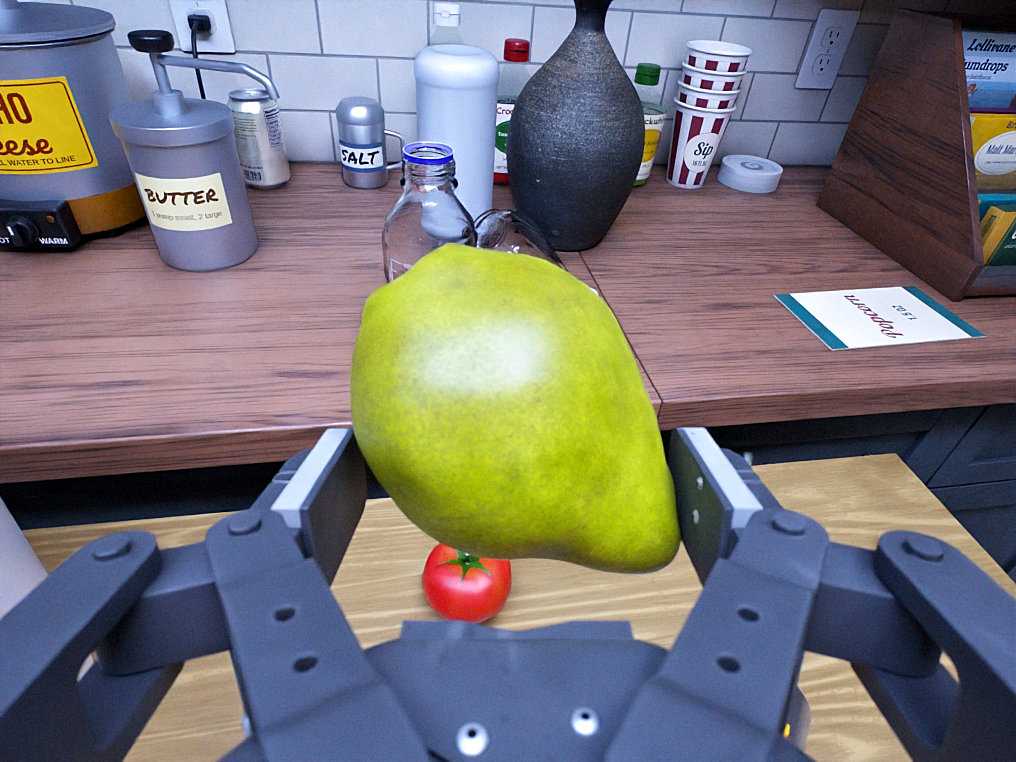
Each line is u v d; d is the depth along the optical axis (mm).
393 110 898
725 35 913
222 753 318
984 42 738
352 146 819
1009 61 759
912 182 757
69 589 83
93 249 669
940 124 714
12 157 601
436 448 108
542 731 63
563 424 111
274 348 549
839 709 358
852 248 814
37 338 537
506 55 805
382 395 113
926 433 675
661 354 584
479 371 109
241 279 640
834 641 93
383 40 837
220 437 464
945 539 466
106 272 633
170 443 459
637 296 670
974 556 455
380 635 374
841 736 346
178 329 562
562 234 713
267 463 522
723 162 976
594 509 119
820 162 1083
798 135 1041
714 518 109
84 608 79
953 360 612
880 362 600
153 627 91
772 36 927
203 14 775
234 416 476
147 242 690
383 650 74
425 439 109
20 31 549
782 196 953
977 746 71
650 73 844
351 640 67
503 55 815
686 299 673
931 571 86
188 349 539
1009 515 855
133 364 517
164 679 94
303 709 58
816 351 608
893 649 90
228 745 321
